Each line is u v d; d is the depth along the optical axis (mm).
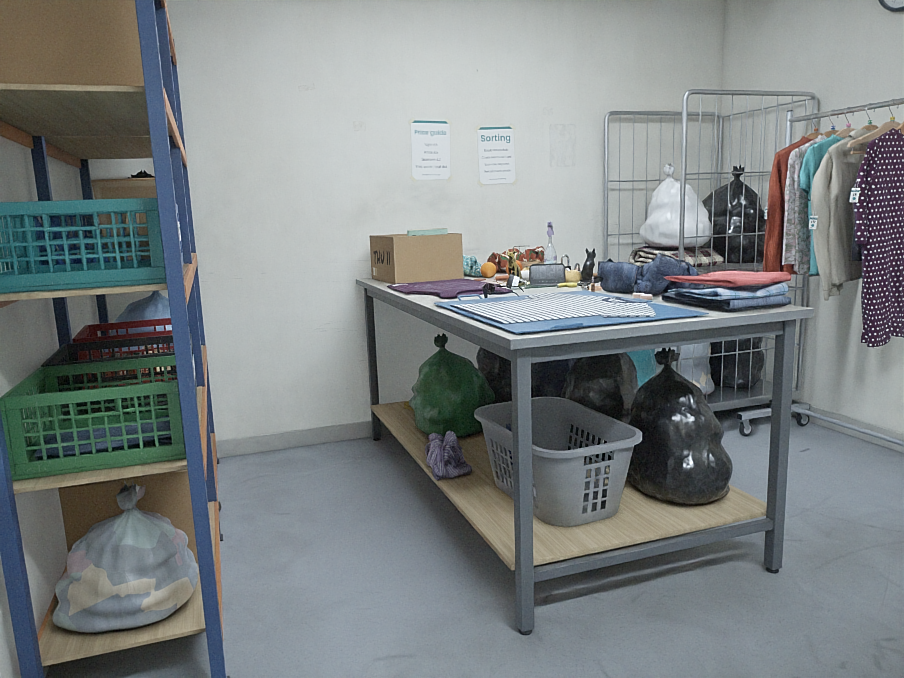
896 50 3052
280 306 3468
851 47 3258
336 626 2016
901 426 3199
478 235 3745
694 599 2083
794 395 3688
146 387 1664
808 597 2070
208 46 3172
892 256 2792
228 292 3377
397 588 2208
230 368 3439
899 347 3171
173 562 1813
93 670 1859
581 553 2003
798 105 3576
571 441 2707
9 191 1984
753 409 3949
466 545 2474
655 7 3861
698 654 1829
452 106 3583
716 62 4044
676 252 3531
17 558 1554
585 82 3800
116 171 3135
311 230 3456
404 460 3349
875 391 3309
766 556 2220
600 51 3798
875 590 2093
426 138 3564
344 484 3079
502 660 1835
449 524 2645
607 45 3805
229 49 3202
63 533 2209
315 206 3443
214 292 3356
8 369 1810
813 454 3221
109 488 1975
